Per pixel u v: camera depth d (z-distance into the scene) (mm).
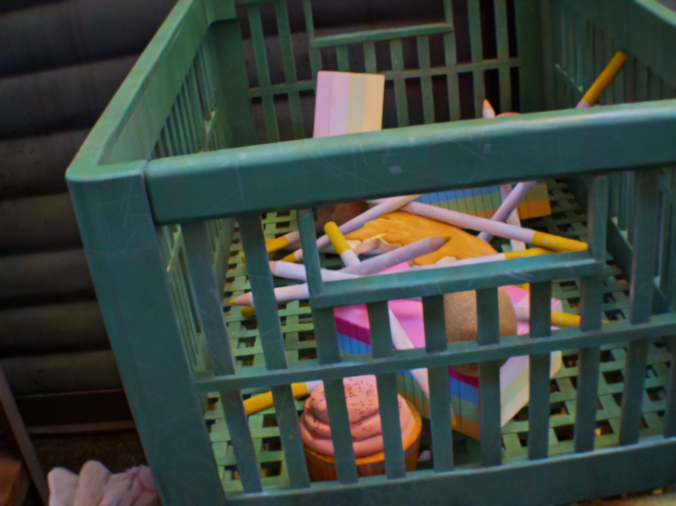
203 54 671
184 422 377
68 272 1087
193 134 589
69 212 1047
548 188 719
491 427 388
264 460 465
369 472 409
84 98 978
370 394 414
